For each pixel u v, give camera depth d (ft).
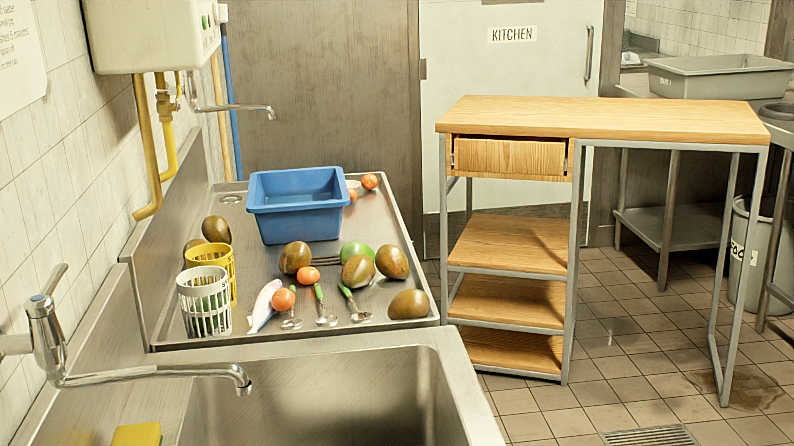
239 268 5.849
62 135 3.532
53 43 3.505
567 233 9.257
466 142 8.016
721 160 12.411
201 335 4.816
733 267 10.391
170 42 4.069
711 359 9.174
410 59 11.086
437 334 4.537
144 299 4.522
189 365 2.694
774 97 10.595
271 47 10.791
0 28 2.879
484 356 9.085
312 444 4.578
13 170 2.925
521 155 7.888
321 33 10.810
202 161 7.309
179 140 6.633
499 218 9.841
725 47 13.718
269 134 11.258
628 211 12.269
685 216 11.963
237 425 4.463
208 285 4.587
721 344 9.556
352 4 10.717
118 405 3.801
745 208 10.599
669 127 7.489
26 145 3.078
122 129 4.662
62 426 2.995
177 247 5.693
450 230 12.228
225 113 10.399
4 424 2.671
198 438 4.139
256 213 6.096
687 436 7.823
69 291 3.462
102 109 4.247
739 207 10.520
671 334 9.838
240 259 6.019
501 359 9.006
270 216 6.128
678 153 10.209
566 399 8.531
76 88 3.801
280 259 5.612
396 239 6.313
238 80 10.903
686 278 11.423
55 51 3.525
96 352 3.508
